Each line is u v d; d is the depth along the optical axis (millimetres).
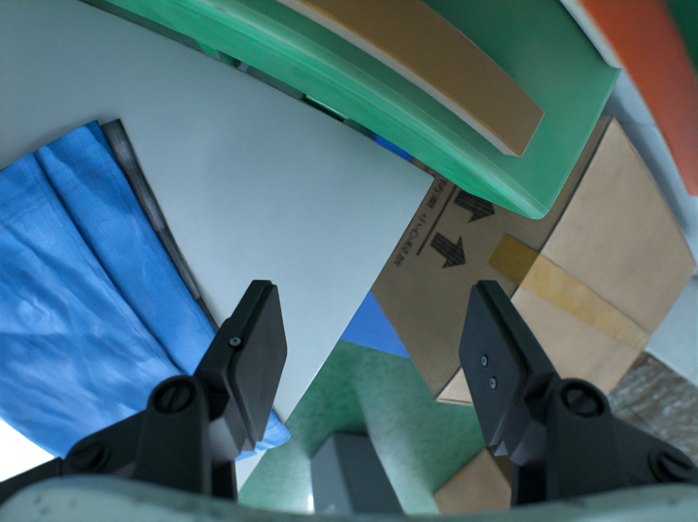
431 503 1977
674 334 744
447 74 66
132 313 126
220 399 61
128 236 116
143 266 122
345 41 66
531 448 54
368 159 133
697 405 929
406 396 1324
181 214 124
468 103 70
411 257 607
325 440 1333
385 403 1311
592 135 323
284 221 136
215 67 105
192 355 144
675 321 754
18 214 98
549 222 352
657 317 533
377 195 140
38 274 109
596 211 351
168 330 136
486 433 70
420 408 1388
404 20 59
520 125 75
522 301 376
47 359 124
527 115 74
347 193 137
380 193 140
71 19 84
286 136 122
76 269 113
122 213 113
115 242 116
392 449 1491
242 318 75
